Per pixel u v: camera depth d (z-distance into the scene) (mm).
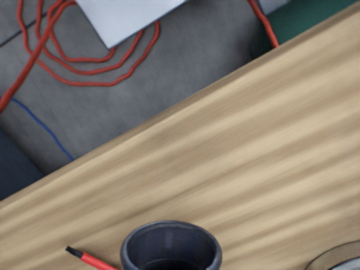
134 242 229
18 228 330
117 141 293
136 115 1128
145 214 324
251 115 274
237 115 274
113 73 1056
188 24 987
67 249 330
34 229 331
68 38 1001
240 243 345
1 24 980
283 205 321
